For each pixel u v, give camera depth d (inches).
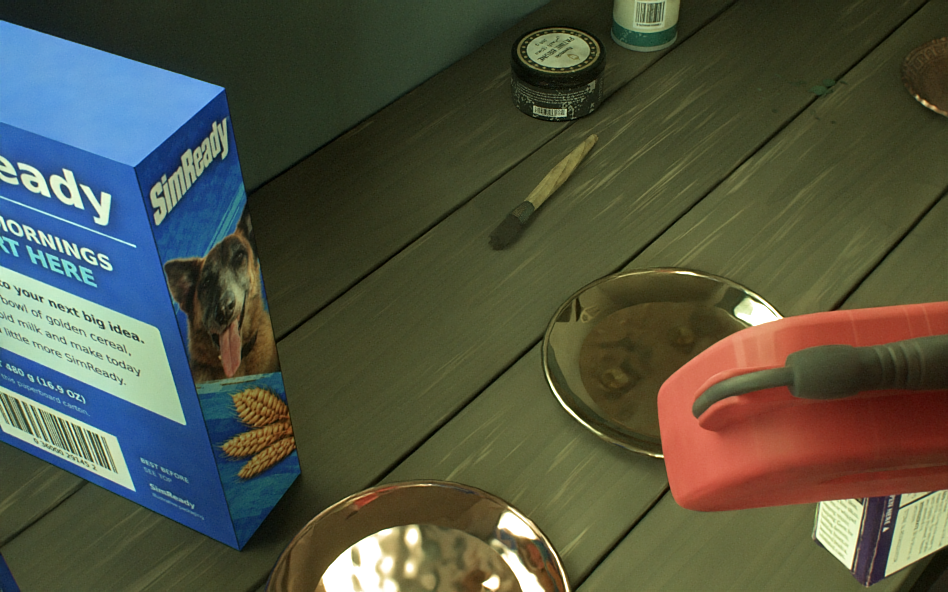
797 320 10.60
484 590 28.89
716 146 41.63
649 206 39.39
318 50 40.18
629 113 43.20
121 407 28.03
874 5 48.01
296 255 38.10
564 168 40.08
